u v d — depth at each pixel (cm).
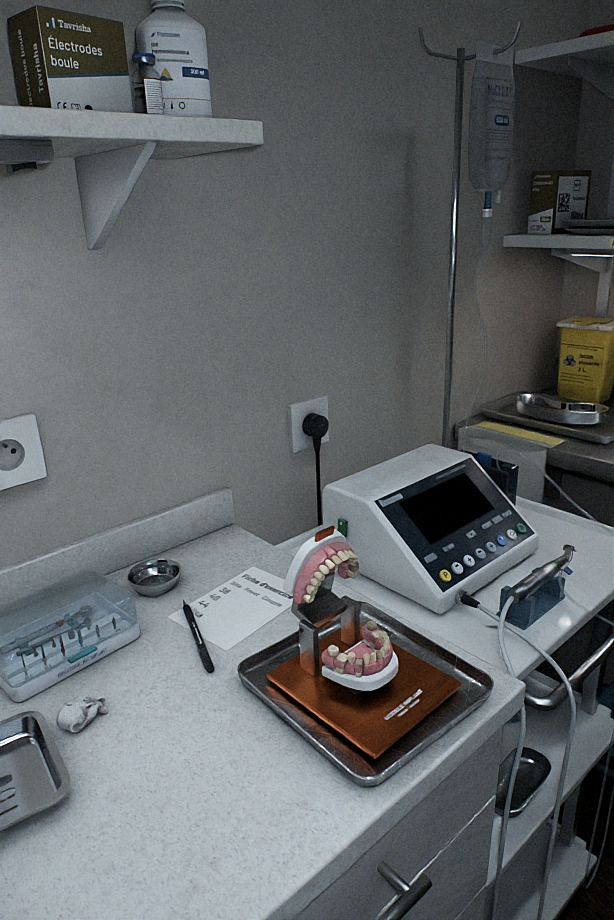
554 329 155.3
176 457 91.8
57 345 76.5
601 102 135.4
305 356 103.5
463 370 134.0
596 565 96.0
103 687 66.4
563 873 121.8
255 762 56.6
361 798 52.7
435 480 97.1
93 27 59.0
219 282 89.3
